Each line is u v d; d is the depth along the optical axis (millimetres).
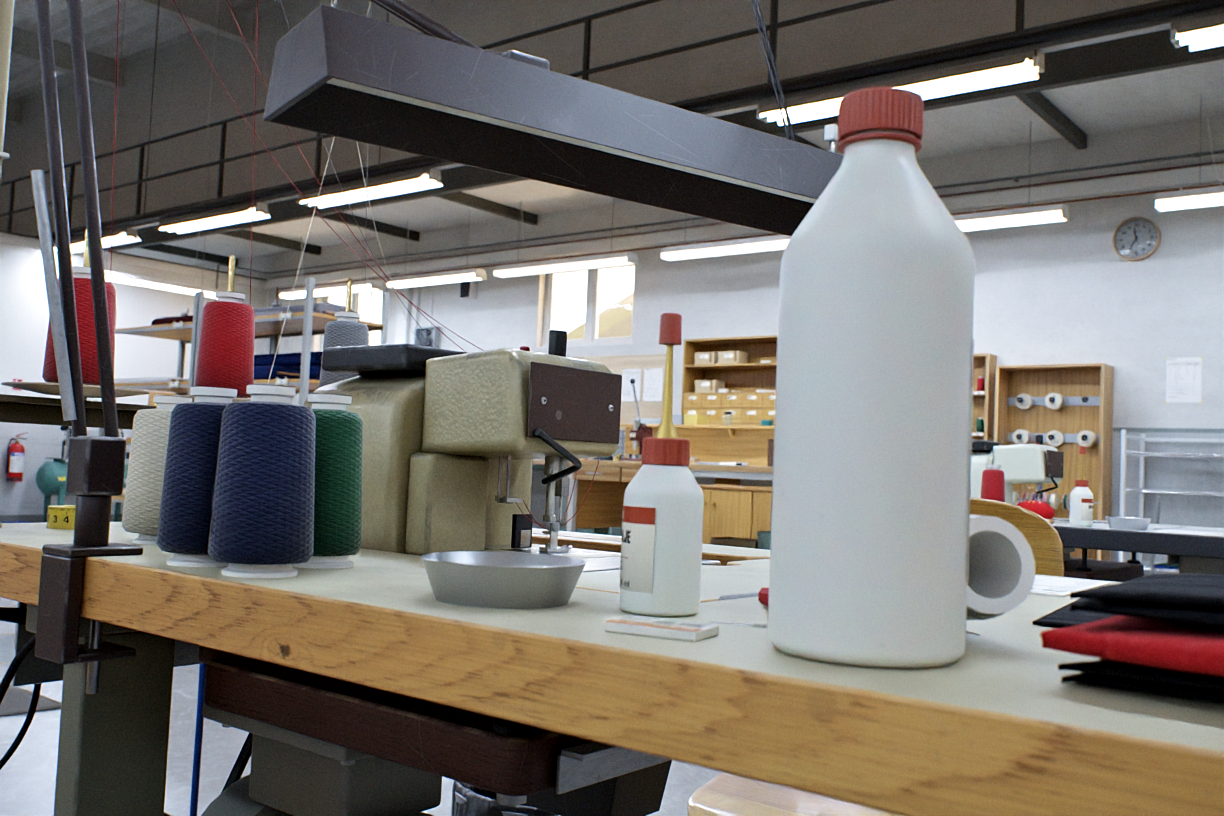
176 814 2601
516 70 639
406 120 683
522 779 667
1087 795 341
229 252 13963
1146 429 7468
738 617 573
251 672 835
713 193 829
